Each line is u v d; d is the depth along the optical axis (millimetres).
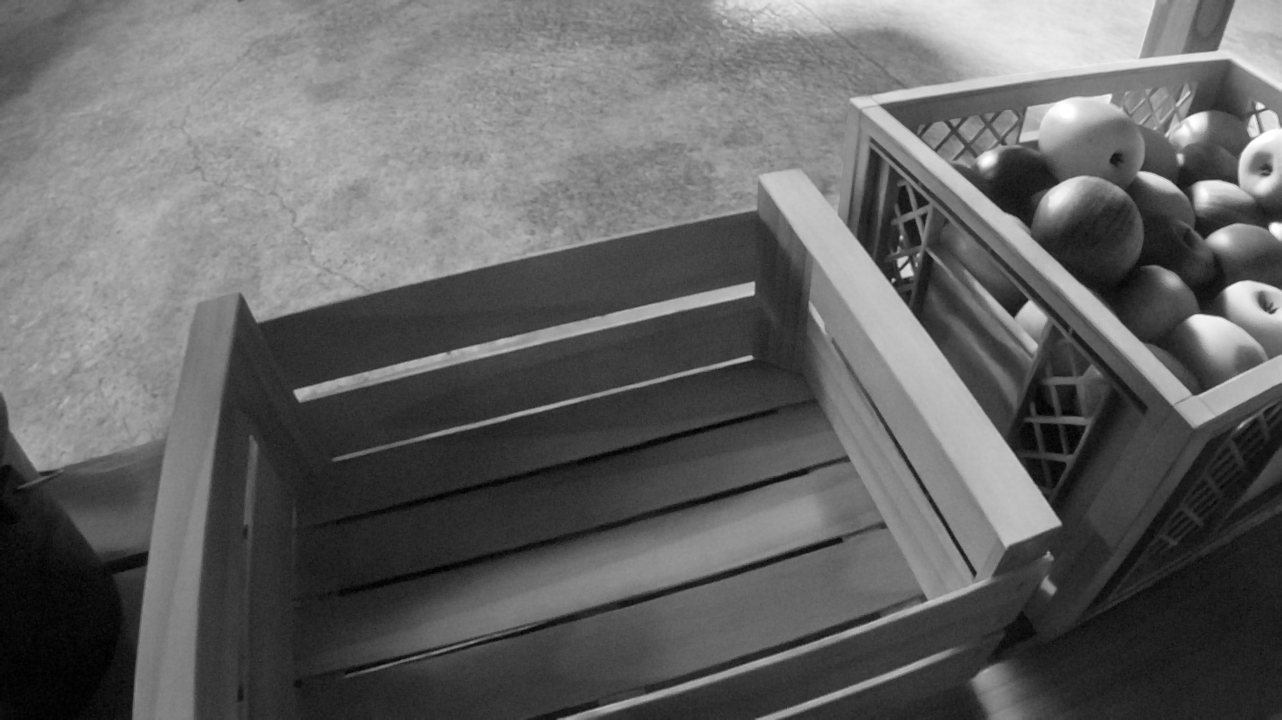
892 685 386
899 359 387
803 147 1151
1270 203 486
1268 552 496
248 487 540
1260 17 1746
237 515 416
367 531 509
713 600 478
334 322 470
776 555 502
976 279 451
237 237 1019
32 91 1514
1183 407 305
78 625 399
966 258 452
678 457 556
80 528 506
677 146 1152
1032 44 1470
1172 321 412
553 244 986
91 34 1765
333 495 529
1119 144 460
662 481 542
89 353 856
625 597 480
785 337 593
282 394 487
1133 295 420
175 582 294
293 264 970
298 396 806
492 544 505
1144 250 454
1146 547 407
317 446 532
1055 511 425
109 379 824
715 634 462
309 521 513
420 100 1288
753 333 606
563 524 517
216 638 346
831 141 1164
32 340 875
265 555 443
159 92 1411
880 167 500
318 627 457
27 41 1818
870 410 500
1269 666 436
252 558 421
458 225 1020
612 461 553
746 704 331
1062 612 423
